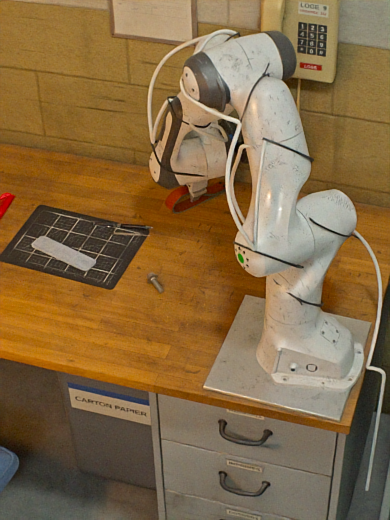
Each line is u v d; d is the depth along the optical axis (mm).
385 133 2504
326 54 2367
